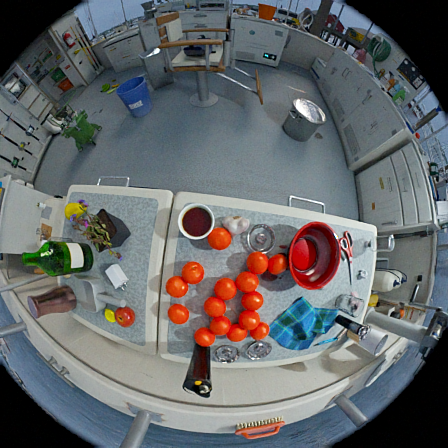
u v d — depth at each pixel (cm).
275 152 113.5
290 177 109.9
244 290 34.1
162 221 42.1
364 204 95.6
